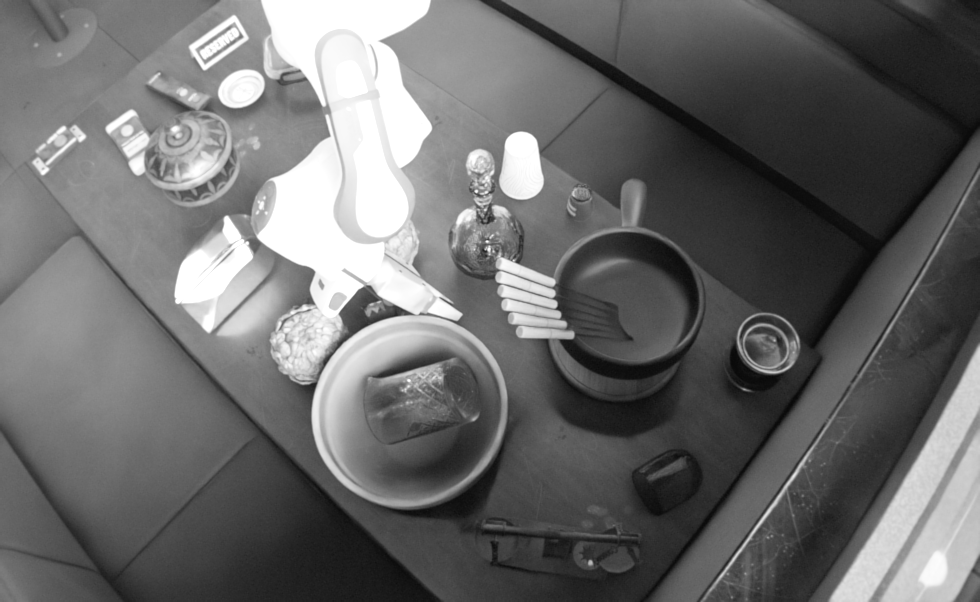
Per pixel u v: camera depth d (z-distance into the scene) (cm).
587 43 173.1
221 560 135.8
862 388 59.4
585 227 131.8
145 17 266.8
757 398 116.8
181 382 152.5
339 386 111.4
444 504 111.9
